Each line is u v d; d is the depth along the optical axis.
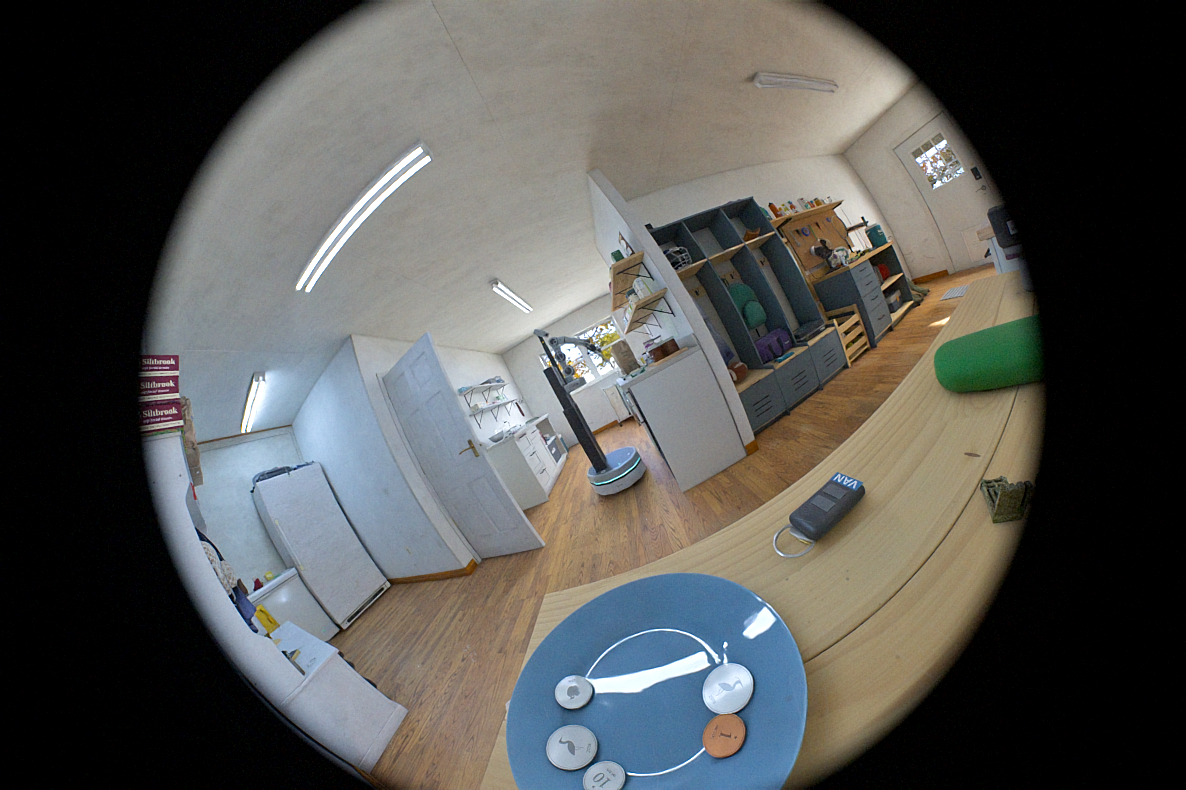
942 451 0.061
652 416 1.591
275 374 1.125
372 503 1.735
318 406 1.726
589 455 2.209
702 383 1.548
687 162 1.674
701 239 2.039
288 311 0.877
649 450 2.765
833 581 0.068
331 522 1.561
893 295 1.446
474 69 0.436
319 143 0.328
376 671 0.597
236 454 0.961
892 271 1.435
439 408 1.753
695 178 1.979
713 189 1.979
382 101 0.362
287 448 1.672
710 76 0.709
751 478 1.303
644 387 1.580
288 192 0.382
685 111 1.031
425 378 1.747
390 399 1.859
